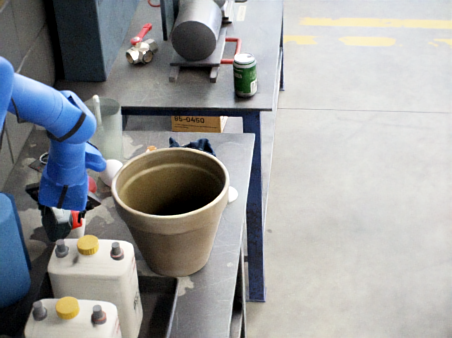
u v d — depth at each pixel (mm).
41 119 1500
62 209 1884
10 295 1867
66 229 1882
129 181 1936
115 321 1580
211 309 1854
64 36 2541
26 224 2104
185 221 1780
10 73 1321
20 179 2251
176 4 2903
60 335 1536
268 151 3336
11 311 1869
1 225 1768
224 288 1904
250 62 2454
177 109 2501
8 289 1856
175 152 1961
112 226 2086
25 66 2363
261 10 2962
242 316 2695
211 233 1877
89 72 2608
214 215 1820
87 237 1694
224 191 1829
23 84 1452
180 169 1978
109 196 2179
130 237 2052
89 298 1702
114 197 1827
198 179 1973
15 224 1827
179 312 1851
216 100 2514
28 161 2314
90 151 1745
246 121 2551
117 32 2739
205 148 2291
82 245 1676
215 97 2527
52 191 1787
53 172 1722
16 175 2266
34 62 2439
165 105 2504
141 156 1942
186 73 2643
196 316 1840
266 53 2721
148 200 1987
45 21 2534
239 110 2483
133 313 1742
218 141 2349
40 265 1985
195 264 1918
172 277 1866
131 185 1940
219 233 2050
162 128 3492
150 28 2751
